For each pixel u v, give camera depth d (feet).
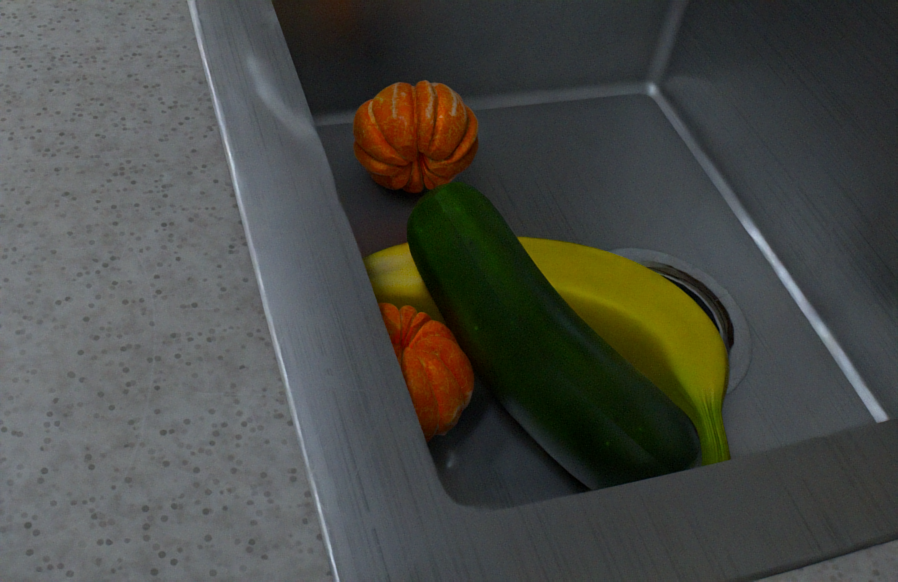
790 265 1.649
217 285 0.846
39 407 0.746
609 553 0.666
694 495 0.701
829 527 0.680
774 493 0.702
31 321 0.807
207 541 0.671
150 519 0.682
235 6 1.142
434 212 1.424
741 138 1.772
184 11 1.141
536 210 1.754
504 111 1.954
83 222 0.892
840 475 0.713
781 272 1.655
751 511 0.691
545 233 1.713
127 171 0.944
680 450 1.254
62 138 0.973
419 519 0.684
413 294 1.498
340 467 0.713
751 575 0.654
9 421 0.735
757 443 1.401
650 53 1.994
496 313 1.342
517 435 1.407
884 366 1.441
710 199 1.790
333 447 0.726
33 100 1.013
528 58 1.938
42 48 1.078
